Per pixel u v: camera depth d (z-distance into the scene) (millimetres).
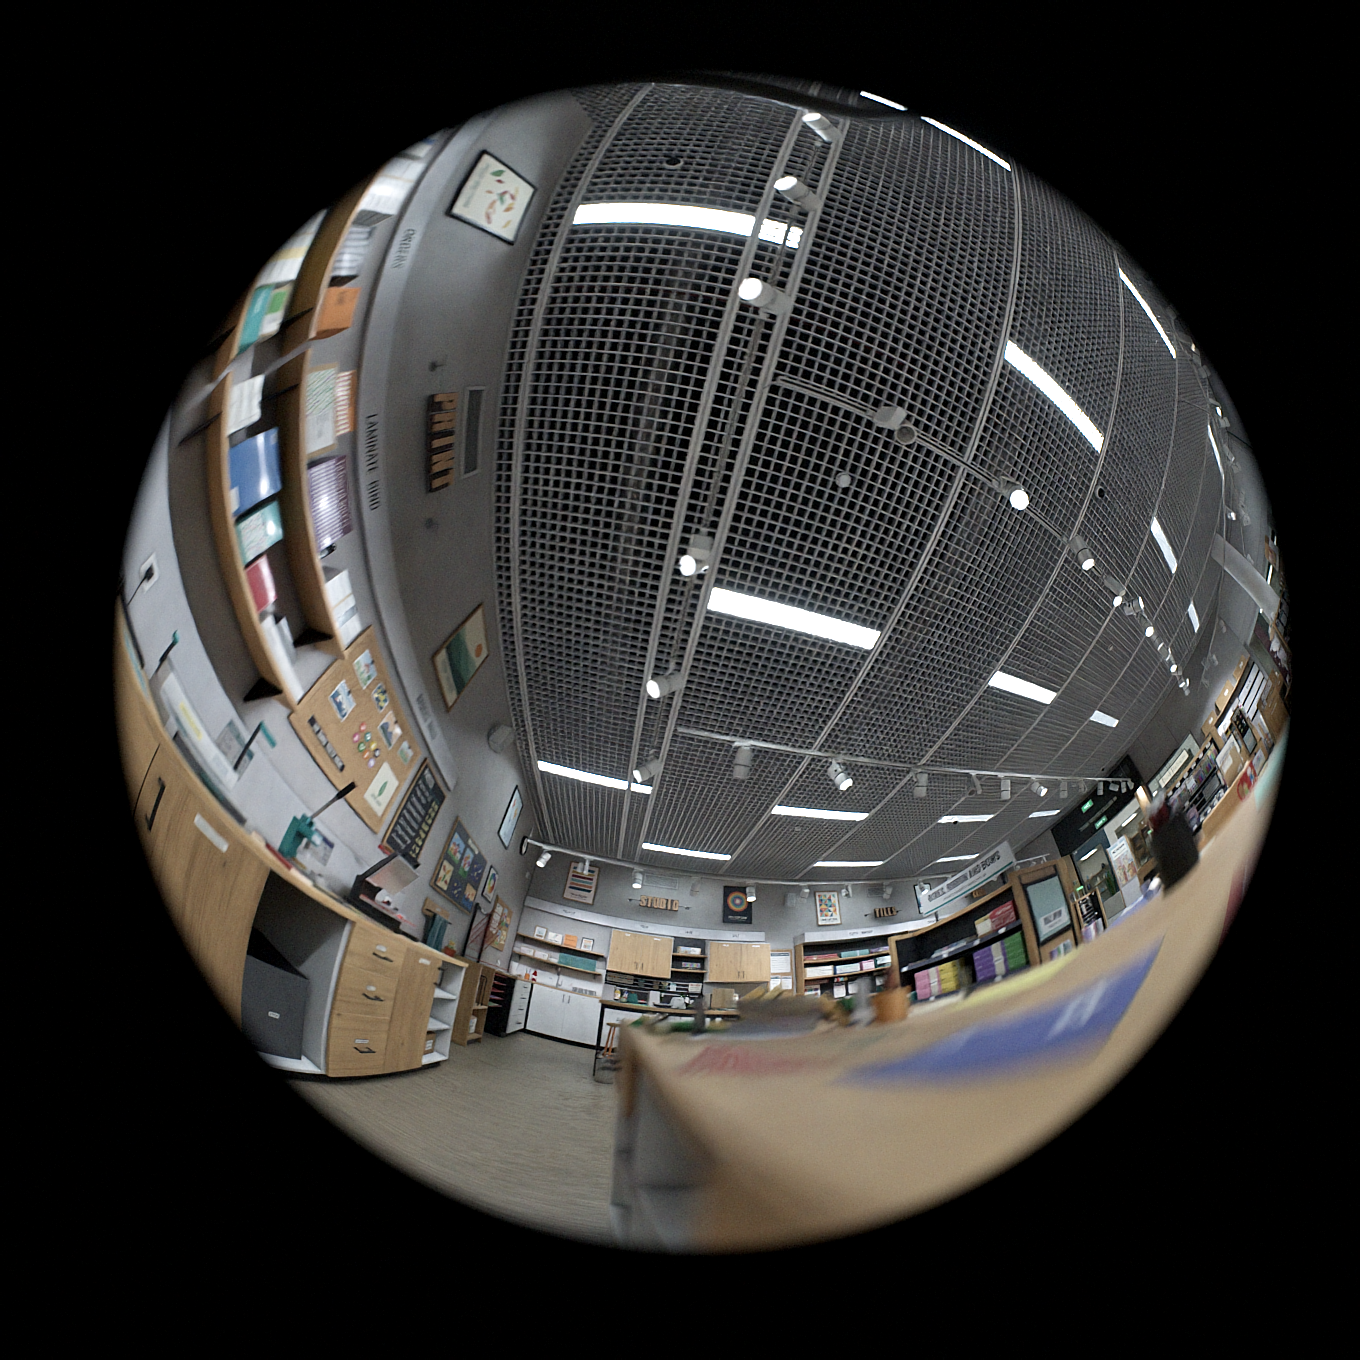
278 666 682
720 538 2558
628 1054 359
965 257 915
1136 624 2491
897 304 1374
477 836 3118
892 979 421
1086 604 2527
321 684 1059
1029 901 1170
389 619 1529
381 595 1419
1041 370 1331
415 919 1797
